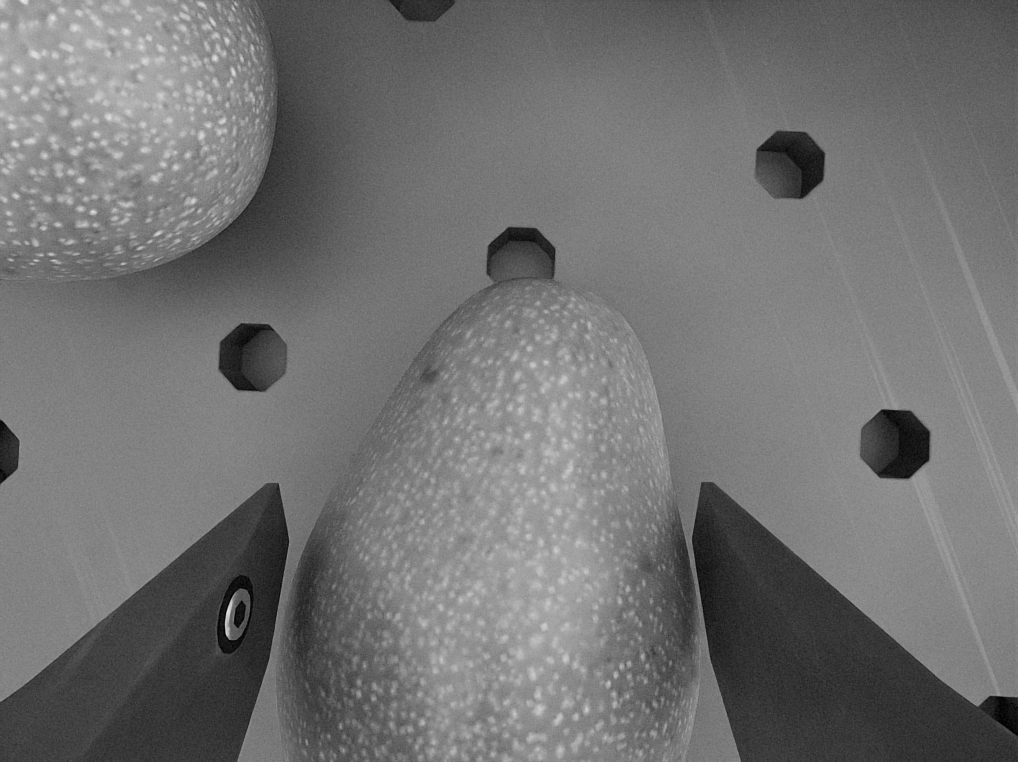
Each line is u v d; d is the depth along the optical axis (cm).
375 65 14.7
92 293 14.6
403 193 14.6
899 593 14.2
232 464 14.5
